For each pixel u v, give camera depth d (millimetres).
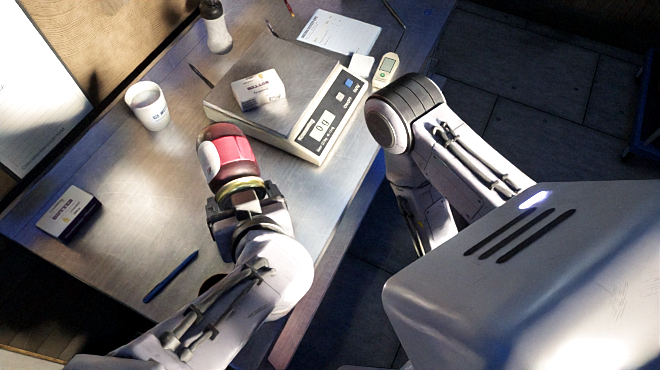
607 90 2347
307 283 434
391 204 1970
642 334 106
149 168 994
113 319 1485
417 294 133
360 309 1726
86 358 228
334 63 1076
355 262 1826
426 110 544
